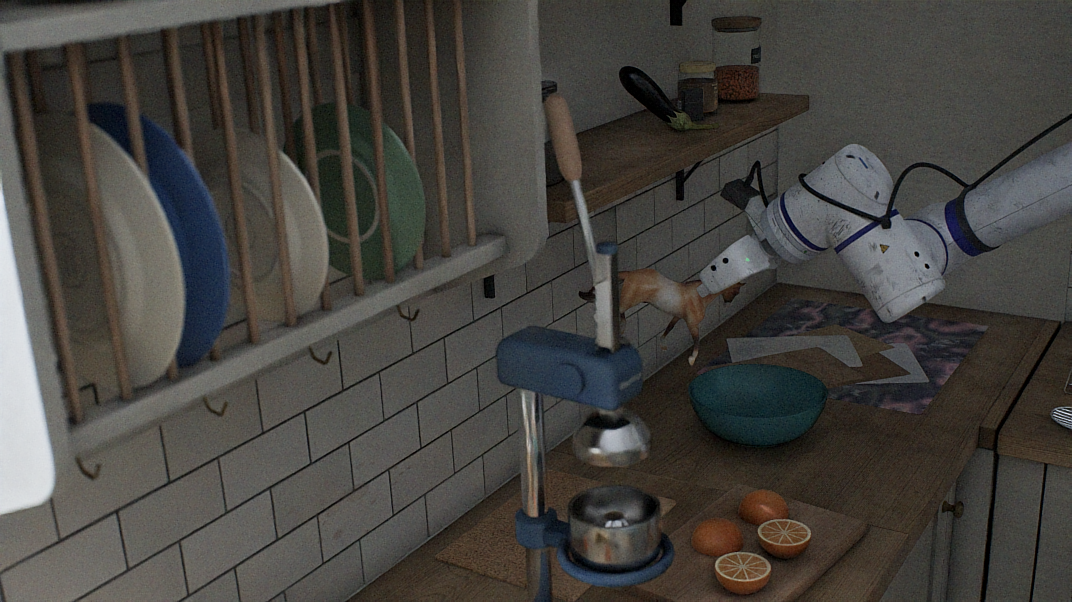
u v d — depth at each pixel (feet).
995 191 5.257
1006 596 7.112
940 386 7.400
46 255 3.129
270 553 4.977
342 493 5.323
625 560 4.325
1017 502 6.904
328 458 5.211
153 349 3.416
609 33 6.816
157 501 4.419
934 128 8.487
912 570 6.515
